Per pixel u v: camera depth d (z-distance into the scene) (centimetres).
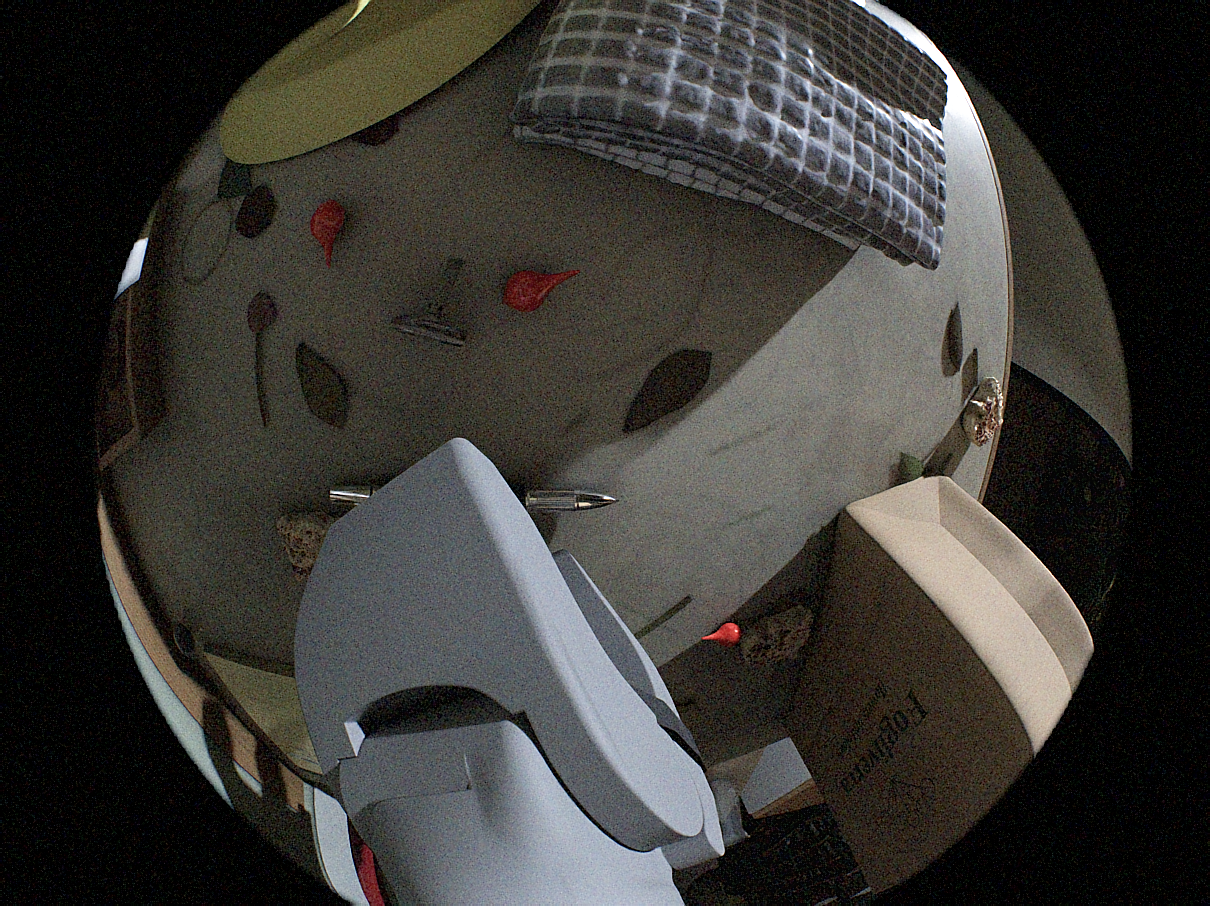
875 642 22.2
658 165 13.5
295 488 17.9
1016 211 65.3
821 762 28.8
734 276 18.4
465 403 18.3
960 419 25.6
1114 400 38.7
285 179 11.9
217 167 9.3
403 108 11.8
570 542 22.2
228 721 21.4
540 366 18.4
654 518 22.6
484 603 8.2
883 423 23.7
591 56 8.2
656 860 6.4
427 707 9.6
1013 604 14.3
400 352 16.8
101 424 8.6
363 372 16.7
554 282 15.8
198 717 15.7
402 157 13.4
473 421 18.7
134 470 13.5
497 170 14.7
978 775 9.2
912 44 6.6
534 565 9.2
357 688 8.0
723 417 21.1
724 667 29.5
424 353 17.1
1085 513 168.9
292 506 18.2
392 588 9.1
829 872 228.7
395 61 9.6
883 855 14.5
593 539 22.4
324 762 7.2
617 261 17.3
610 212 16.3
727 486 22.8
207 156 8.2
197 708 16.5
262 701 21.9
